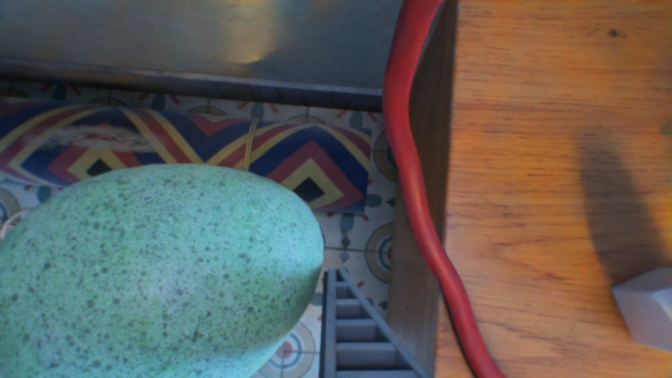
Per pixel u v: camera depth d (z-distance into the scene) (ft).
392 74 0.989
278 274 0.346
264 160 2.916
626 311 1.288
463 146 1.374
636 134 1.379
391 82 1.008
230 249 0.330
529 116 1.384
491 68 1.400
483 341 1.272
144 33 2.565
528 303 1.325
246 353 0.346
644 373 1.305
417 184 1.219
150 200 0.335
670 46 1.408
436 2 0.758
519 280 1.332
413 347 1.909
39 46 2.889
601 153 1.372
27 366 0.308
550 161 1.370
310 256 0.370
